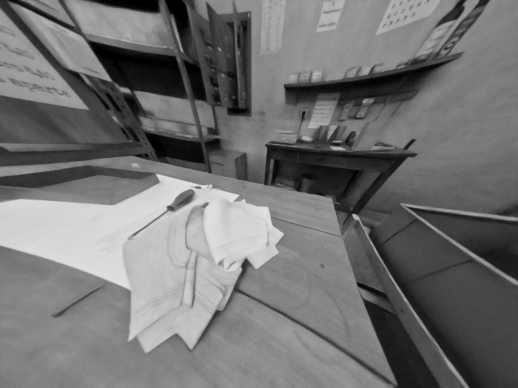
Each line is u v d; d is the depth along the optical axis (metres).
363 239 0.345
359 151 1.112
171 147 2.491
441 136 1.320
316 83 1.221
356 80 1.155
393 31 1.127
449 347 0.208
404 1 1.079
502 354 0.179
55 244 0.253
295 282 0.203
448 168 1.425
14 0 0.487
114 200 0.341
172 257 0.176
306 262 0.231
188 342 0.148
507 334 0.176
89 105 0.575
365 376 0.147
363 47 1.181
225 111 1.771
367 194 1.277
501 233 0.281
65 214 0.312
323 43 1.225
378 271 0.282
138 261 0.180
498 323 0.180
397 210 0.296
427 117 1.279
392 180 1.588
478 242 0.298
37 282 0.209
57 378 0.148
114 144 0.711
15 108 0.487
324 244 0.266
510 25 1.065
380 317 0.415
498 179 1.407
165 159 2.599
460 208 1.586
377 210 1.835
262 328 0.161
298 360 0.147
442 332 0.213
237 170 1.857
